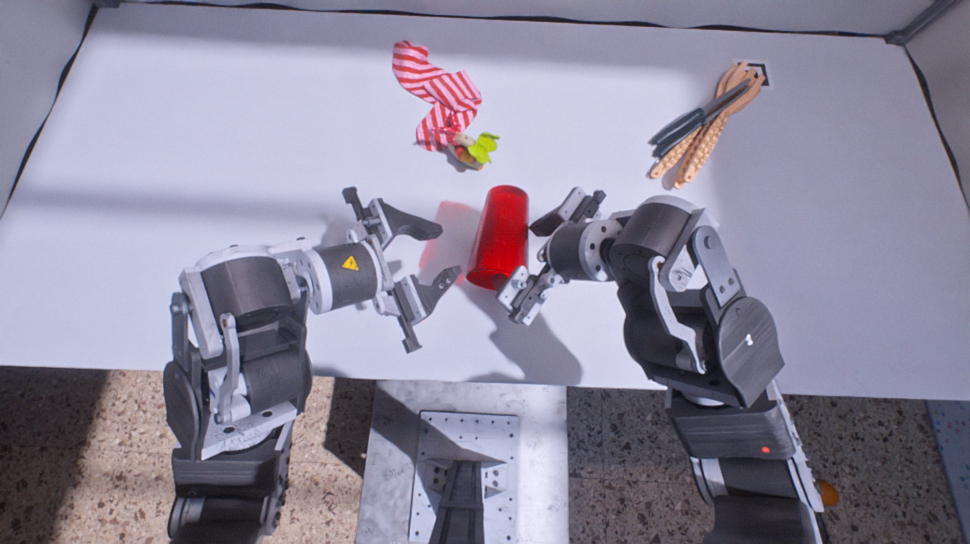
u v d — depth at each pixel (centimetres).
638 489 122.7
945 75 70.5
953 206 65.3
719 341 24.6
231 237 60.7
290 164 65.0
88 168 64.0
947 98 69.5
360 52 72.8
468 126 68.2
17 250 59.3
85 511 117.6
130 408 126.8
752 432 27.2
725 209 64.2
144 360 54.7
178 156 65.0
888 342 57.9
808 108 71.0
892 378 56.2
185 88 69.4
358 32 74.3
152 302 57.3
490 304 58.3
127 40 72.5
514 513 78.0
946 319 59.2
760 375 26.1
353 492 120.7
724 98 67.0
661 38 75.5
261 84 70.0
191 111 67.9
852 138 69.2
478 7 74.3
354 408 128.3
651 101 70.7
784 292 59.9
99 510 117.7
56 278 58.1
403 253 60.5
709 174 66.2
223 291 26.0
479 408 84.9
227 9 75.4
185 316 24.6
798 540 24.0
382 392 85.5
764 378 26.3
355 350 55.8
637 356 32.9
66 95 68.3
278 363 31.2
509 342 56.6
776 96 71.7
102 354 54.8
